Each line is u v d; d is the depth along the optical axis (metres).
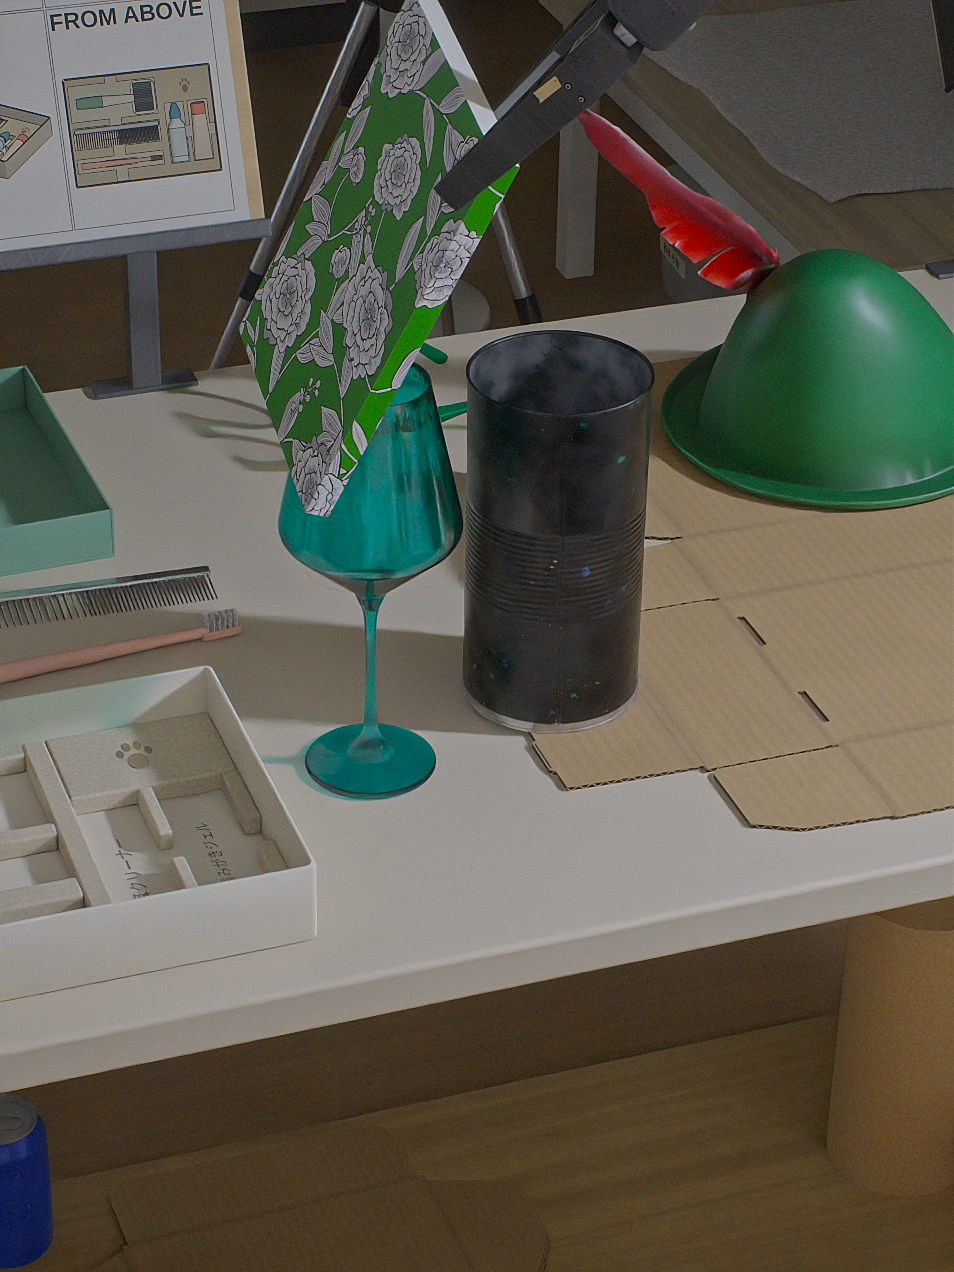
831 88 3.713
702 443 2.051
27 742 1.720
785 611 1.879
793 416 1.990
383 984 1.584
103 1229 2.354
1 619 1.862
